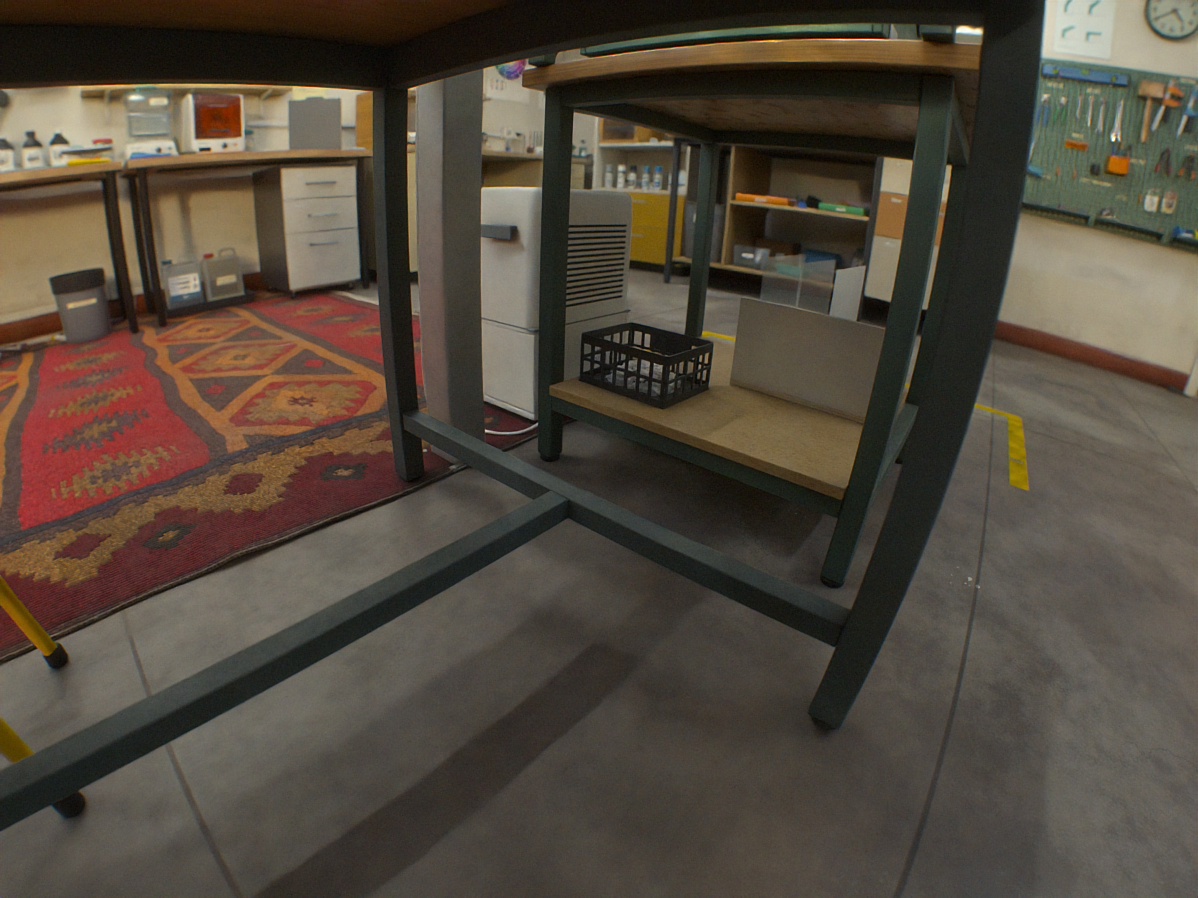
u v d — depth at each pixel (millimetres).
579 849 384
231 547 697
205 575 648
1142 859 305
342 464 963
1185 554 751
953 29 395
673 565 575
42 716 389
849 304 976
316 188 2307
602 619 656
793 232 3211
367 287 2719
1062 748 436
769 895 343
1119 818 347
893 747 472
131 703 438
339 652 565
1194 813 328
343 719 482
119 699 438
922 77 460
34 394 1199
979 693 525
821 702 491
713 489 969
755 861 373
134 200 1958
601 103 743
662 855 381
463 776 442
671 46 634
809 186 3047
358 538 771
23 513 692
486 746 476
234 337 1776
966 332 326
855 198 2893
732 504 923
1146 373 2085
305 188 2263
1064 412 1510
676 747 487
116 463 888
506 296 1103
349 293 2592
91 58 370
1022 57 244
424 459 1000
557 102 769
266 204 2356
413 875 347
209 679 351
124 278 1751
